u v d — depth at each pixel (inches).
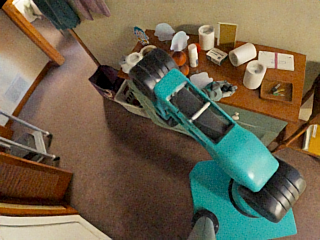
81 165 69.35
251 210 17.04
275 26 29.51
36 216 44.23
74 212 59.39
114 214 58.49
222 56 32.97
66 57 102.39
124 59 37.04
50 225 44.42
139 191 59.72
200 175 23.32
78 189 65.43
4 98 84.01
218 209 21.14
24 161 47.84
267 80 29.59
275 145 54.91
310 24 25.54
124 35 51.35
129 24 46.08
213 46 35.78
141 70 14.72
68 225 49.76
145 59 15.16
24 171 48.50
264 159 13.38
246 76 28.57
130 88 71.40
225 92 26.94
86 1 38.07
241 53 30.11
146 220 55.36
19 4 124.91
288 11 25.79
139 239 53.43
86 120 78.02
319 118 28.81
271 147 55.00
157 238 52.39
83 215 60.81
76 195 64.62
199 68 34.57
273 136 34.48
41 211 47.20
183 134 64.20
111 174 64.70
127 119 72.84
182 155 61.16
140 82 14.79
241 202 17.63
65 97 87.78
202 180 23.00
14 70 84.44
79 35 61.26
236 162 13.19
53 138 78.80
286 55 30.65
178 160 60.80
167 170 60.32
